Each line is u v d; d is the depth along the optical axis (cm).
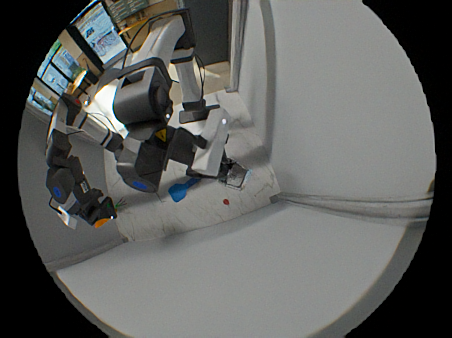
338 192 19.9
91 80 143.9
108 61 156.5
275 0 9.8
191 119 56.0
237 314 7.0
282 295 8.0
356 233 10.1
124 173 12.8
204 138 15.2
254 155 55.6
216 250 26.2
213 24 89.8
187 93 38.1
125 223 49.4
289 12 10.4
